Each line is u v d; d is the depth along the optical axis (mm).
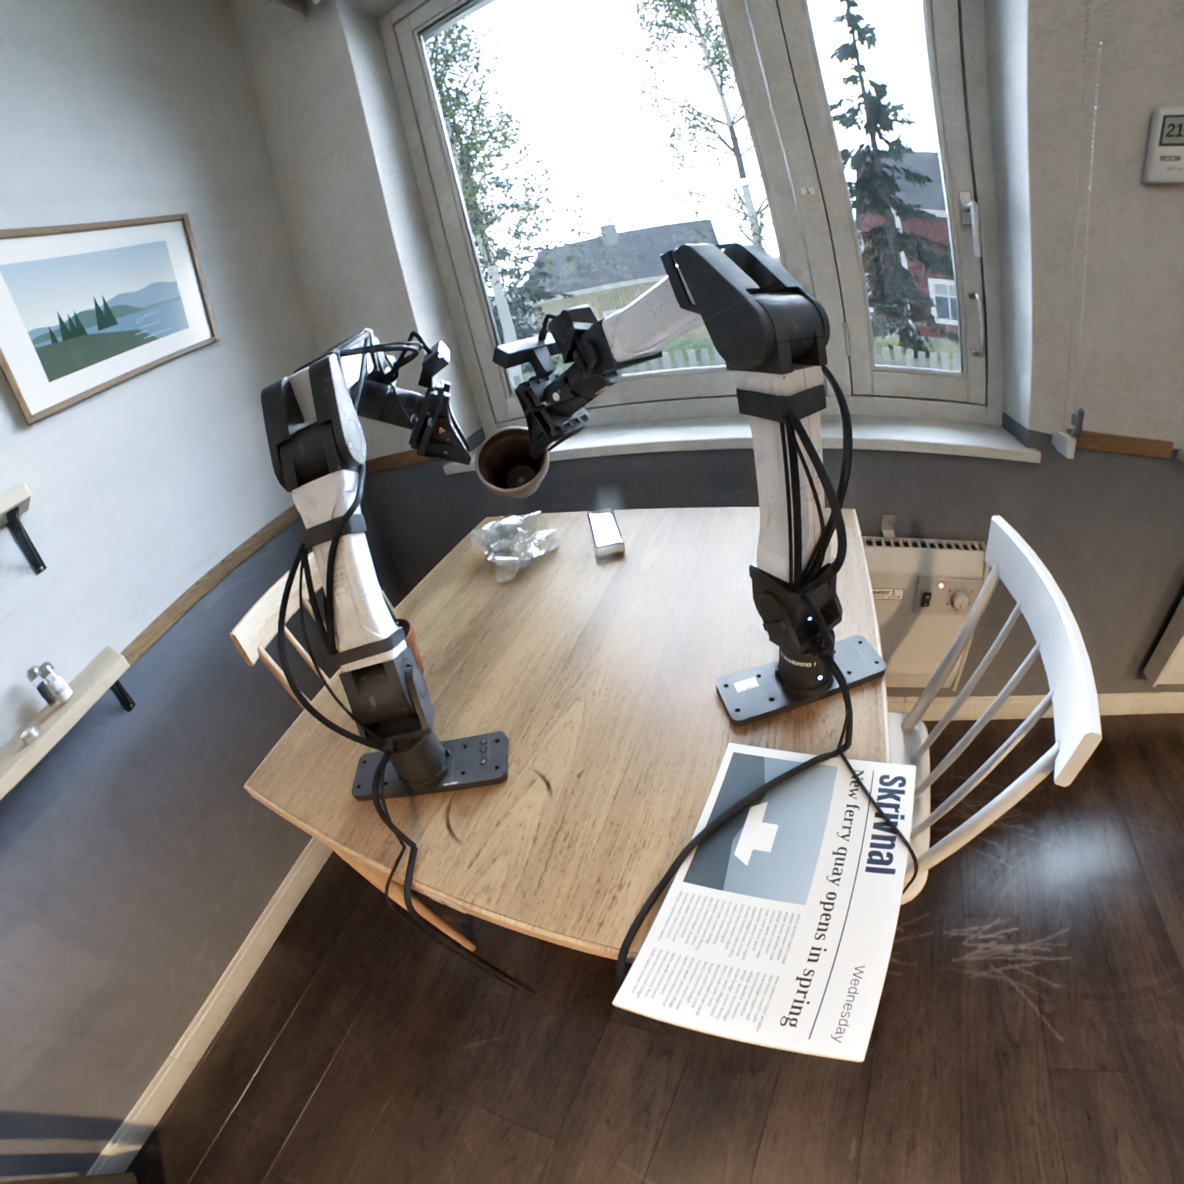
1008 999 518
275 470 424
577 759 524
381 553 1540
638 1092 616
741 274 323
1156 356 459
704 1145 492
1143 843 599
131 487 721
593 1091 631
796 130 624
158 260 628
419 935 1015
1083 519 723
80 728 599
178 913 730
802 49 496
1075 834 720
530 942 978
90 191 441
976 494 837
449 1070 688
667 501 1144
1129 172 324
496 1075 678
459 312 1159
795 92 564
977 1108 388
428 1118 582
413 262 1001
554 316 639
